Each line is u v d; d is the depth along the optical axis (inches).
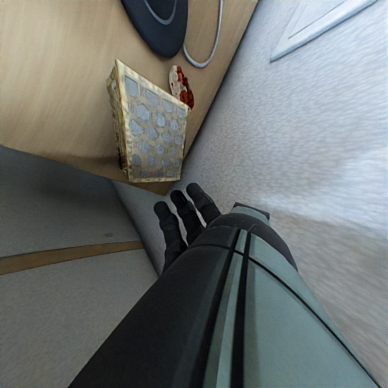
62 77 4.94
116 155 6.60
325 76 5.84
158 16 5.83
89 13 5.02
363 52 5.43
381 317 3.60
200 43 7.68
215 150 8.52
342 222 4.17
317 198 4.61
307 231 4.50
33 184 11.64
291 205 4.94
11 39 4.40
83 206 11.30
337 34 6.18
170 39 6.29
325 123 5.22
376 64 5.10
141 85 4.54
